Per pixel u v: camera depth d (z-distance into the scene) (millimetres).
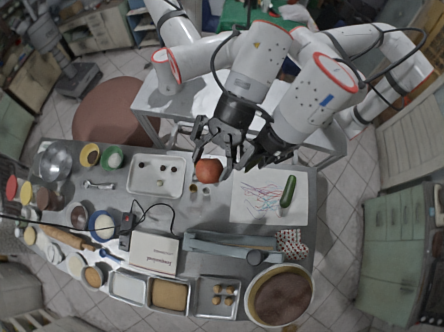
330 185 1604
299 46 270
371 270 1072
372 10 2448
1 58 808
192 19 527
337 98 183
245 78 263
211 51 296
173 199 691
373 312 794
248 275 599
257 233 655
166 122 1782
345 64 225
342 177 1635
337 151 790
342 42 258
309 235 651
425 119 951
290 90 236
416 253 642
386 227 1063
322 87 183
